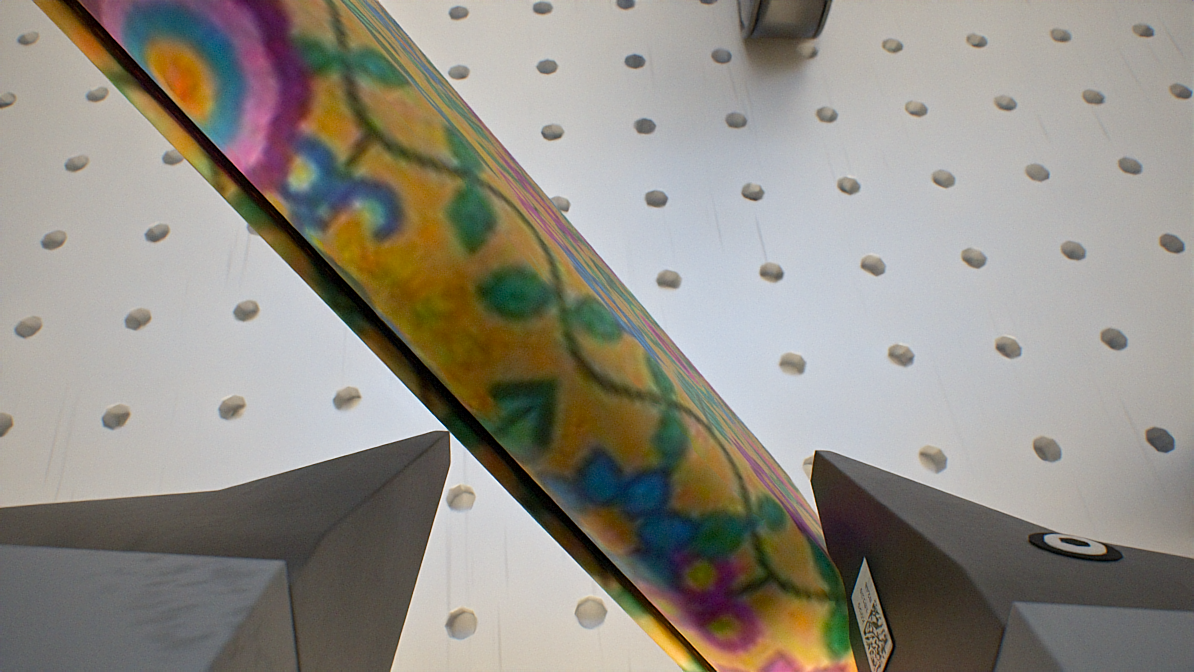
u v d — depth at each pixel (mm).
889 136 422
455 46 455
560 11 469
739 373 354
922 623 80
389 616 96
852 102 433
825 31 461
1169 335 363
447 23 464
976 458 334
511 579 310
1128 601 67
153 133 423
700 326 365
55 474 331
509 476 105
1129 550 79
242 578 62
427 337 93
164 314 368
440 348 93
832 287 376
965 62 448
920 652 80
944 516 88
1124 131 423
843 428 341
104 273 380
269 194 91
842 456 120
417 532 108
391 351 101
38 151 417
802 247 387
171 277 378
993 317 368
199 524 73
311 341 362
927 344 361
